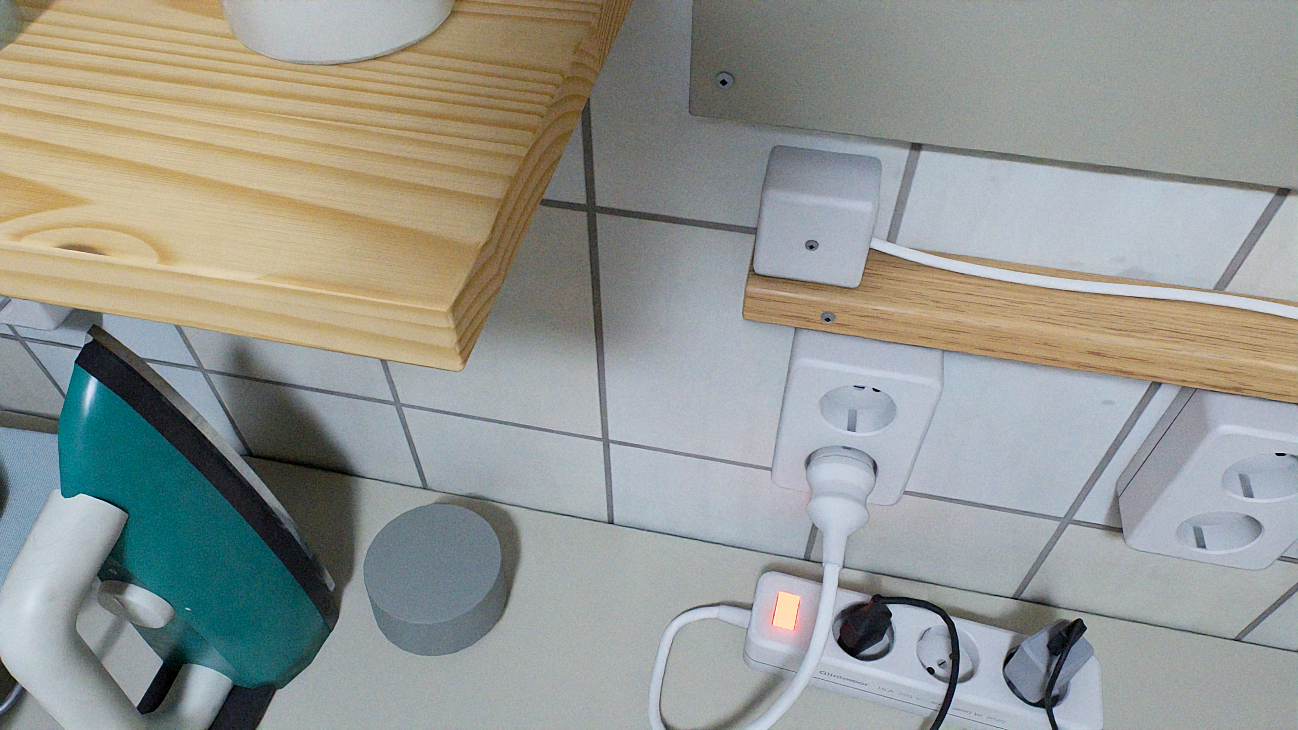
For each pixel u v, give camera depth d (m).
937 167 0.403
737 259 0.468
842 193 0.384
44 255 0.208
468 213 0.213
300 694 0.600
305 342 0.211
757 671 0.611
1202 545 0.499
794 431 0.494
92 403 0.441
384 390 0.625
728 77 0.375
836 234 0.393
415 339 0.202
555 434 0.621
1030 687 0.542
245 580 0.533
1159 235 0.405
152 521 0.474
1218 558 0.499
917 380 0.445
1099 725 0.546
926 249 0.438
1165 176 0.383
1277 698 0.599
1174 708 0.595
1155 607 0.624
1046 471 0.541
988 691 0.559
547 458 0.646
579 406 0.591
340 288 0.196
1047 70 0.346
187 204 0.215
